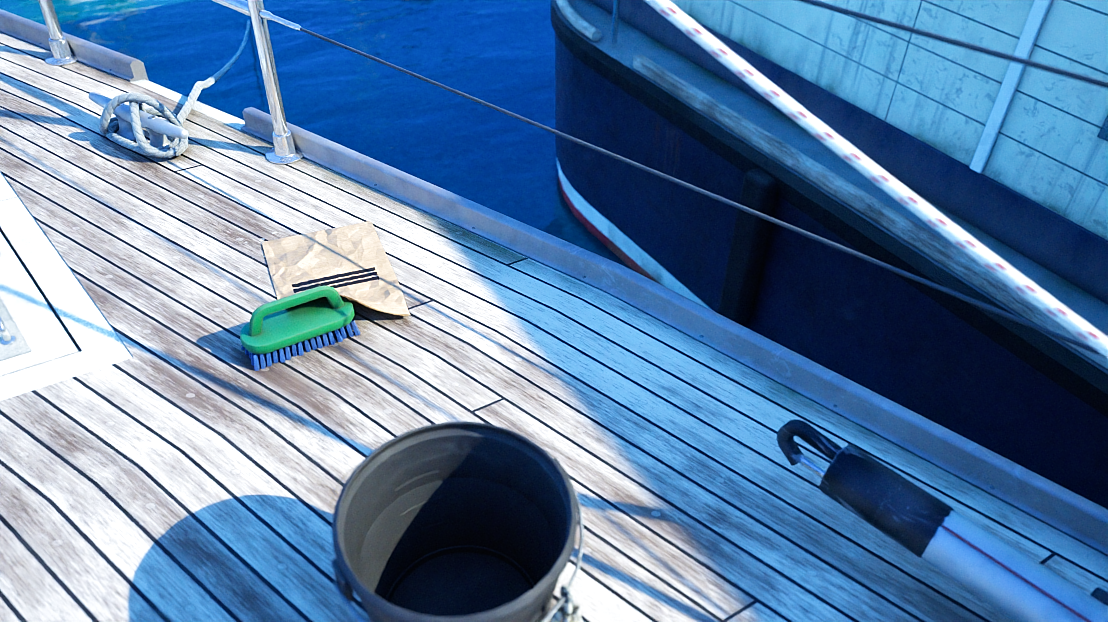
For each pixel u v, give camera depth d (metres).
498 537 0.947
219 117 1.690
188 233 1.400
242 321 1.247
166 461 1.052
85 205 1.446
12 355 1.177
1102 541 1.014
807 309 2.967
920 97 2.592
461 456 0.883
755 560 0.982
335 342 1.222
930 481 1.079
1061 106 2.238
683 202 3.383
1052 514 1.038
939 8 2.444
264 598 0.921
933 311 2.495
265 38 1.441
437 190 1.454
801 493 1.057
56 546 0.957
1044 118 2.287
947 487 1.073
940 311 2.473
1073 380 2.167
